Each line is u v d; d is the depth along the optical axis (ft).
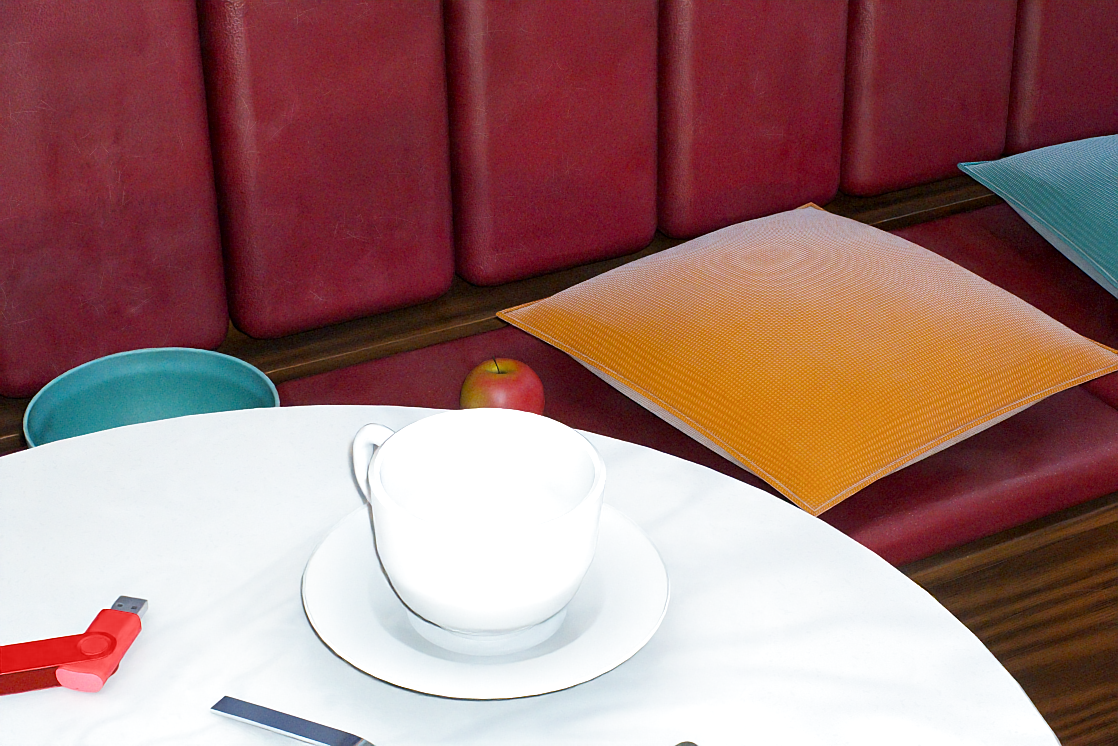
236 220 4.676
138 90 4.389
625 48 5.016
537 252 5.119
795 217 4.983
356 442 2.487
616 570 2.477
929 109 5.634
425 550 2.256
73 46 4.274
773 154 5.401
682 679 2.365
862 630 2.460
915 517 4.337
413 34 4.689
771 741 2.268
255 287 4.745
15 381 4.514
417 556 2.269
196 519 2.644
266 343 4.955
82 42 4.281
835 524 4.290
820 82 5.388
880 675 2.381
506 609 2.291
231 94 4.531
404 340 4.996
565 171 5.066
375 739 2.256
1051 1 5.721
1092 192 5.253
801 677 2.374
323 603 2.389
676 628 2.455
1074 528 4.608
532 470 2.488
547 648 2.356
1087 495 4.587
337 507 2.678
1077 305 5.244
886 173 5.643
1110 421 4.709
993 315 4.567
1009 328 4.550
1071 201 5.274
